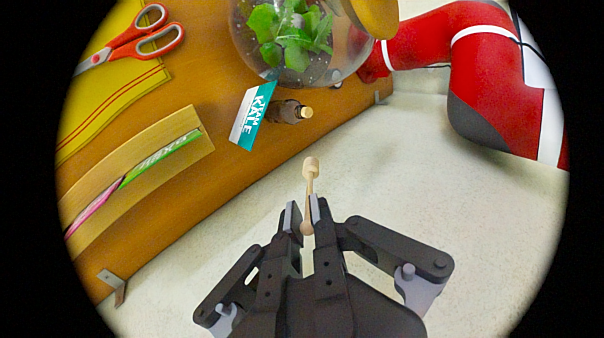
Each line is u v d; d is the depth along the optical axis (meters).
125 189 0.112
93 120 0.087
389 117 0.403
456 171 0.189
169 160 0.144
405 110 0.425
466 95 0.171
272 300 0.052
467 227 0.124
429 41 0.239
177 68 0.148
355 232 0.077
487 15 0.100
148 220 0.166
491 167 0.170
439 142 0.257
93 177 0.081
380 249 0.064
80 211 0.070
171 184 0.184
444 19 0.179
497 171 0.159
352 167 0.261
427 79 0.521
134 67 0.107
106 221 0.096
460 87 0.180
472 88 0.159
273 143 0.293
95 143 0.096
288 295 0.057
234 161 0.249
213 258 0.170
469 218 0.130
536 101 0.078
